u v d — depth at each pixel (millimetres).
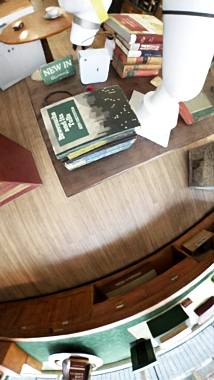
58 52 1123
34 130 1104
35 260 1089
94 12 123
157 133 412
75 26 156
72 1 87
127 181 1189
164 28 81
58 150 242
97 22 150
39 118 384
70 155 269
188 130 442
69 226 1132
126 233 1184
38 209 1104
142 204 1202
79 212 1143
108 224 1168
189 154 1242
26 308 855
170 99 262
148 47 266
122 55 321
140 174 1203
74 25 154
